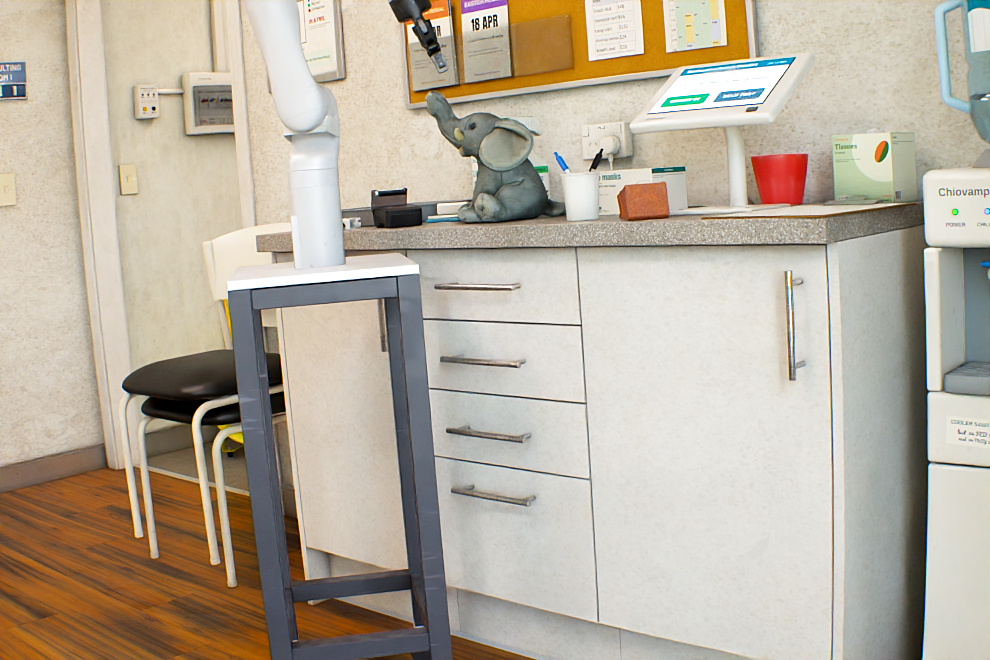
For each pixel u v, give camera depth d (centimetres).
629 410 198.8
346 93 305.9
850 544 175.4
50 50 405.6
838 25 209.7
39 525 350.4
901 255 186.9
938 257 168.6
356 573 267.8
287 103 196.3
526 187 223.4
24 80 397.6
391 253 224.5
